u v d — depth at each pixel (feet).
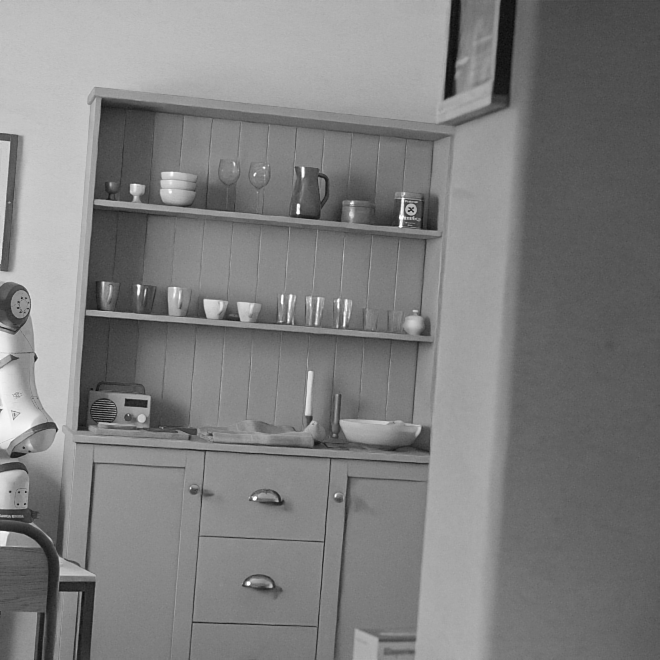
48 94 17.511
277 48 18.067
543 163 4.273
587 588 4.314
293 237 18.062
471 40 4.620
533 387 4.273
